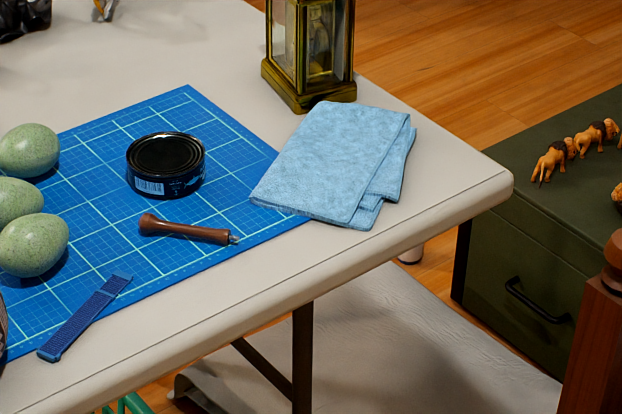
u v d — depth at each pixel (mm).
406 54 2951
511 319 2067
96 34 1514
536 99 2794
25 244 1084
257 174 1266
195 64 1455
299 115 1365
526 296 2007
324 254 1165
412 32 3044
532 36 3043
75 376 1023
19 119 1351
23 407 991
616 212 1875
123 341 1060
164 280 1124
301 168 1243
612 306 1300
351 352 1866
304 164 1249
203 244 1169
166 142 1259
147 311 1093
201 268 1140
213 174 1264
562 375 2009
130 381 1045
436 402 1776
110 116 1352
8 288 1110
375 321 1939
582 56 2966
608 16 3147
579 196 1908
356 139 1298
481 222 2031
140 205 1218
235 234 1183
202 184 1249
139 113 1358
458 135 2662
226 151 1299
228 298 1110
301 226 1200
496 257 2034
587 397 1396
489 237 2028
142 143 1256
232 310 1101
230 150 1301
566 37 3044
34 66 1447
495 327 2114
